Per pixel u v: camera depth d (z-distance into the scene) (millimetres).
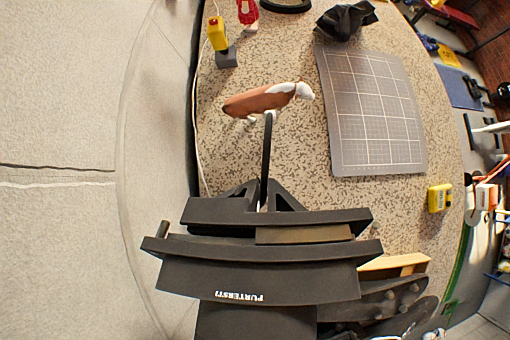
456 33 1073
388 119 273
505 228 768
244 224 72
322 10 302
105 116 131
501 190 923
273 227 72
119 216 142
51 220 71
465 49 1054
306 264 59
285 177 286
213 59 311
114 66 133
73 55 80
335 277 53
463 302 853
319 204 279
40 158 68
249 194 101
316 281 53
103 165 130
